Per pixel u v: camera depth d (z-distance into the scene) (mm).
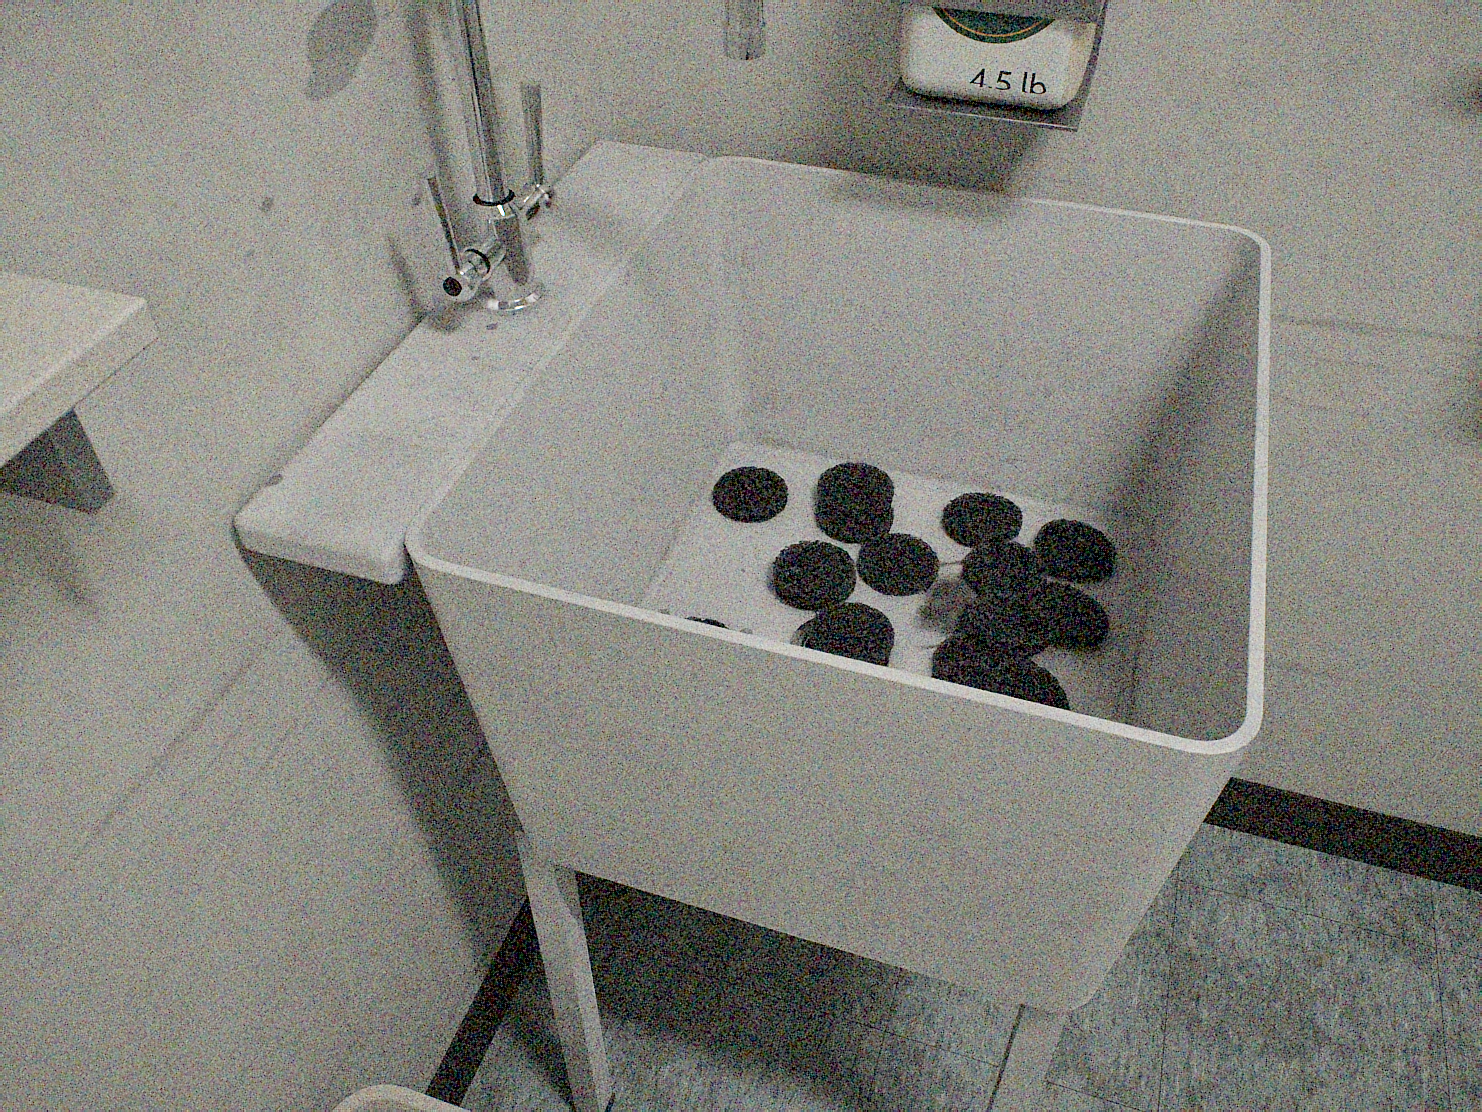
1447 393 1061
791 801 737
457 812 1143
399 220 839
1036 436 1138
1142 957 1411
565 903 1003
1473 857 1430
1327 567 1227
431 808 1087
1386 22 885
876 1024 1357
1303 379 1098
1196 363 1036
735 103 1099
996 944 783
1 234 537
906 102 920
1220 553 776
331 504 724
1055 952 765
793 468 1229
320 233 758
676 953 1424
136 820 708
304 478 743
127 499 647
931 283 1075
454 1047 1246
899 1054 1331
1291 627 1294
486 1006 1310
